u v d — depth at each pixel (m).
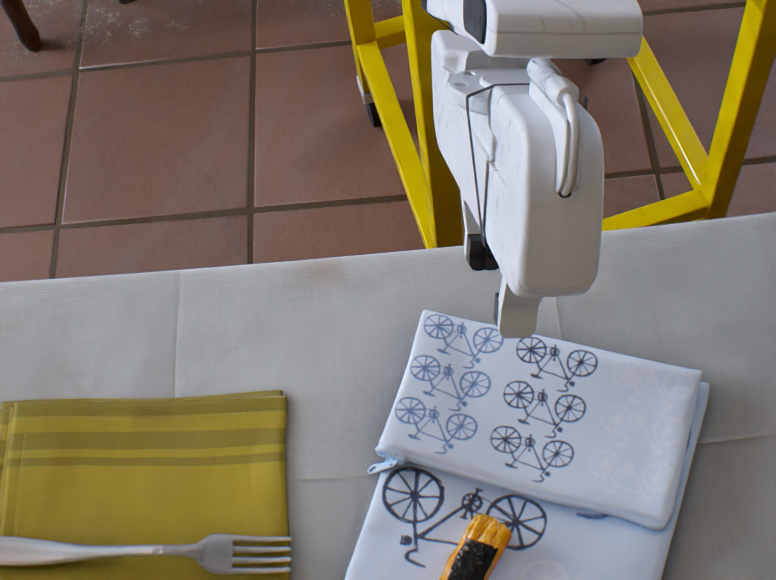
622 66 1.754
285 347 0.735
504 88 0.500
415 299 0.744
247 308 0.755
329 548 0.653
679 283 0.727
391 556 0.637
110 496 0.685
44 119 1.827
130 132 1.792
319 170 1.709
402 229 1.634
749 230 0.742
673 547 0.627
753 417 0.666
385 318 0.739
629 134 1.680
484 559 0.617
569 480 0.646
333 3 1.899
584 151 0.451
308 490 0.676
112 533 0.670
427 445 0.666
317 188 1.691
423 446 0.665
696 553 0.622
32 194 1.743
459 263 0.756
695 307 0.715
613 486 0.639
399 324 0.735
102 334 0.755
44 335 0.759
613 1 0.449
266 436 0.696
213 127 1.779
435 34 0.600
